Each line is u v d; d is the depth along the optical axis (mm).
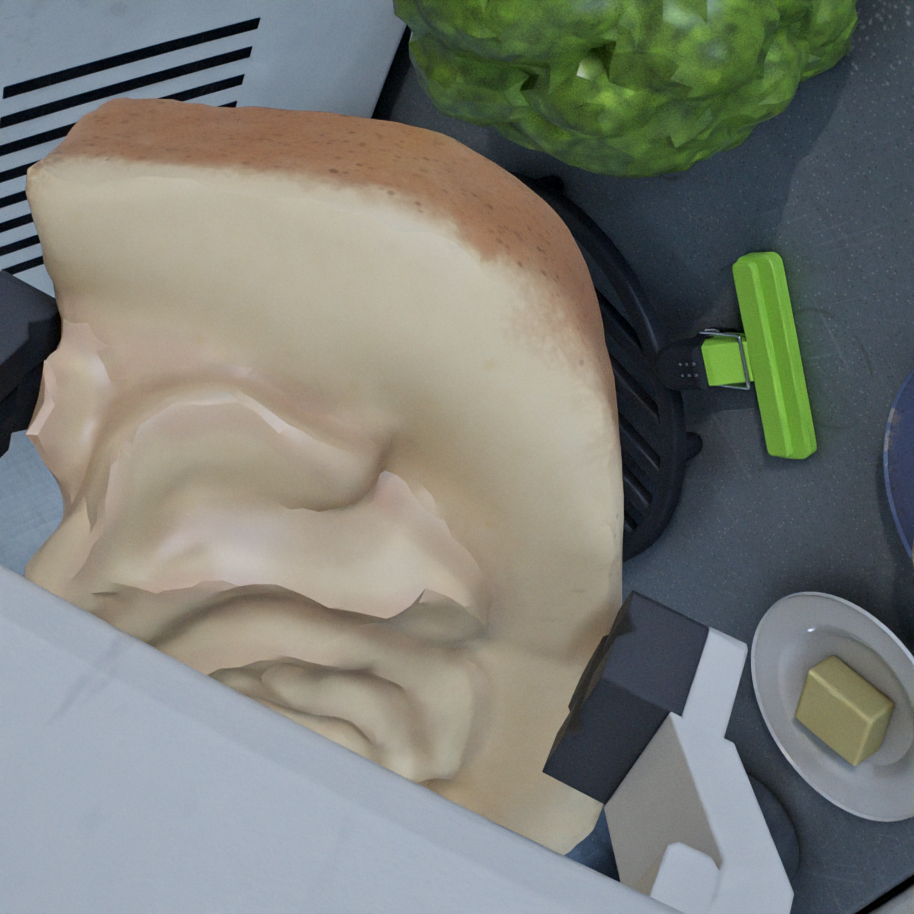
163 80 578
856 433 542
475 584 174
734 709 660
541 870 128
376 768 131
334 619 172
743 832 148
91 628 131
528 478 166
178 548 164
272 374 162
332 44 624
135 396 162
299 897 118
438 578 171
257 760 126
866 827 615
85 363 164
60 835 115
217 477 163
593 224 597
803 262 533
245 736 128
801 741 611
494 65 422
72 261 160
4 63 515
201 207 156
